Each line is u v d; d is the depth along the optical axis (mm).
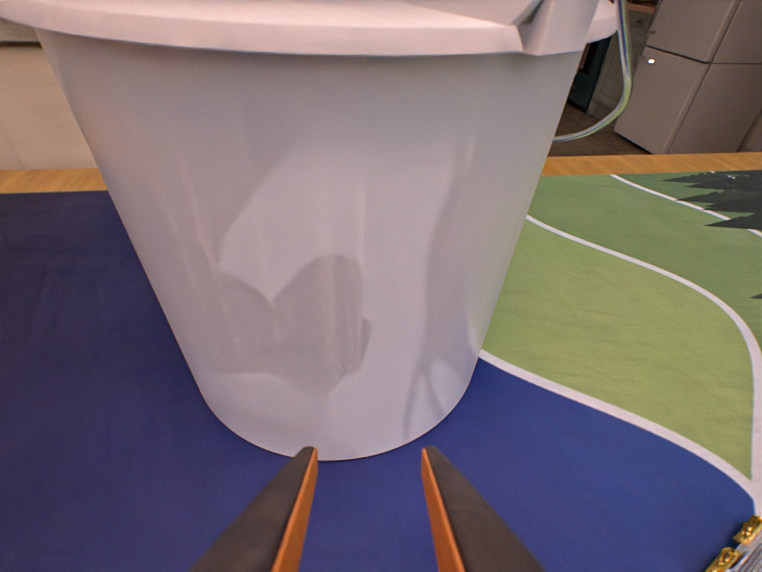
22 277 453
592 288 479
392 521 275
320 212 166
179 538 262
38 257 482
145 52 135
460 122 156
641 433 334
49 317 408
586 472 307
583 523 279
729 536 277
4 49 863
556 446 323
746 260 538
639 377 379
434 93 145
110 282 452
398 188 165
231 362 243
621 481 303
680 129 3000
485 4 126
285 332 212
